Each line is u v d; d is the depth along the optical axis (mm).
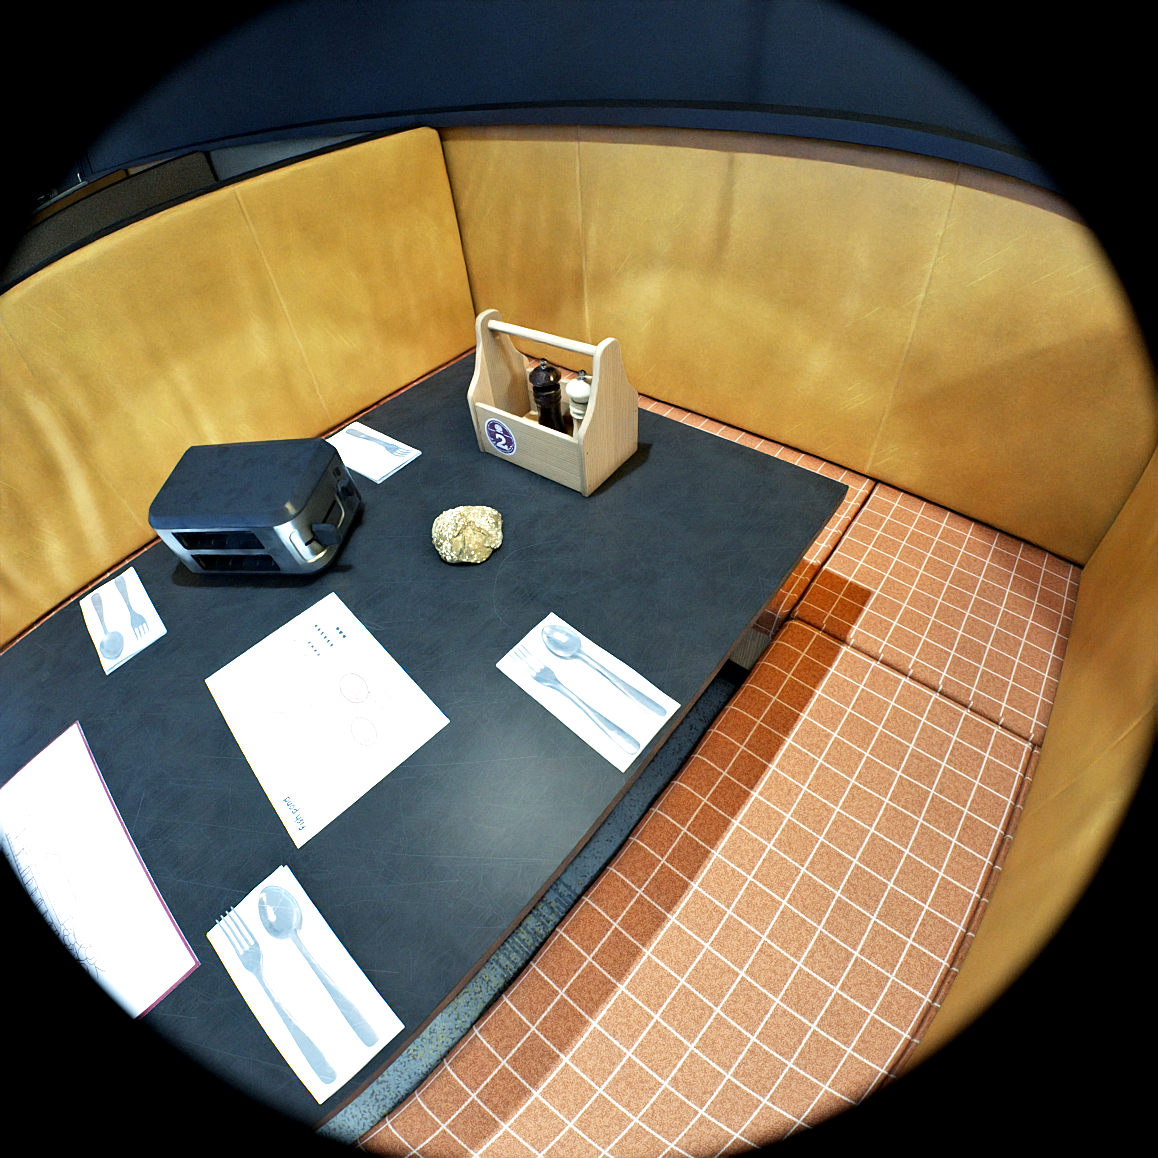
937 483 1166
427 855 538
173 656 745
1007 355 913
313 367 1526
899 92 840
